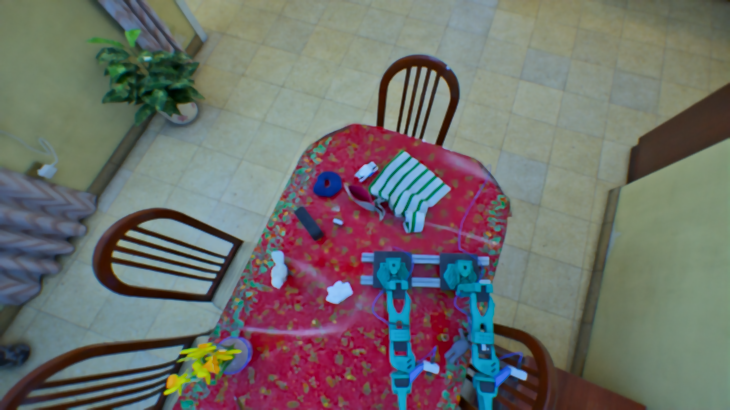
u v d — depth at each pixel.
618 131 2.157
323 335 1.056
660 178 1.647
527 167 2.076
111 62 1.718
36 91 1.558
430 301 1.089
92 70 1.760
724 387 1.007
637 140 2.134
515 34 2.426
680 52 2.361
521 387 1.208
